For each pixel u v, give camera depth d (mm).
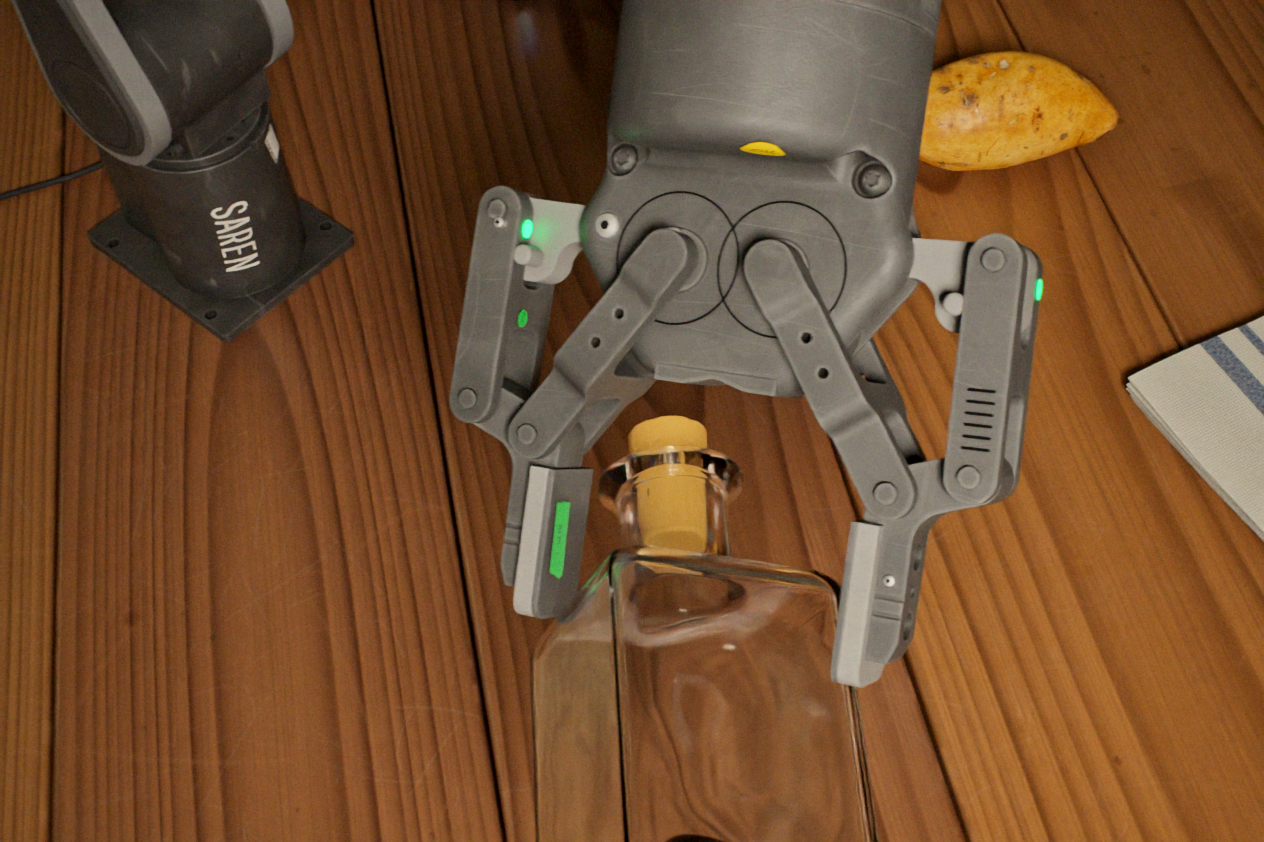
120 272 756
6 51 854
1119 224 759
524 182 785
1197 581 640
